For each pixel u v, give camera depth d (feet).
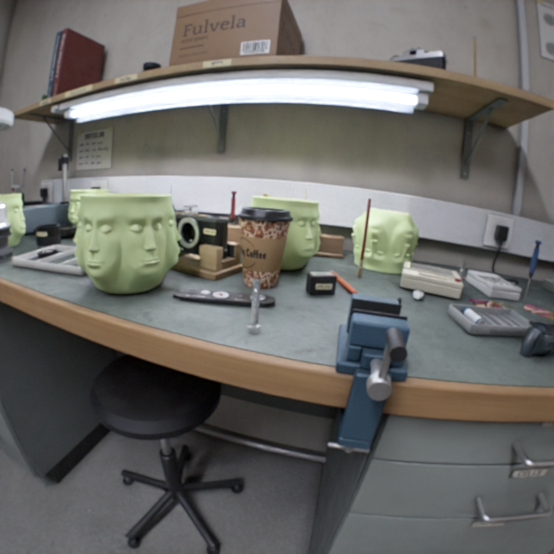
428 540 0.987
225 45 1.758
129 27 2.565
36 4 2.712
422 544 1.002
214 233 1.539
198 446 3.465
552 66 1.725
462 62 1.993
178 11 1.756
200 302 1.192
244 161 2.704
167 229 1.237
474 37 1.885
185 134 2.762
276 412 3.348
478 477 0.841
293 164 2.611
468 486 0.860
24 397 2.054
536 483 0.789
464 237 2.268
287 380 0.817
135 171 2.994
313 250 1.768
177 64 1.879
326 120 2.442
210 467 3.155
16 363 1.990
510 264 2.340
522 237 2.123
